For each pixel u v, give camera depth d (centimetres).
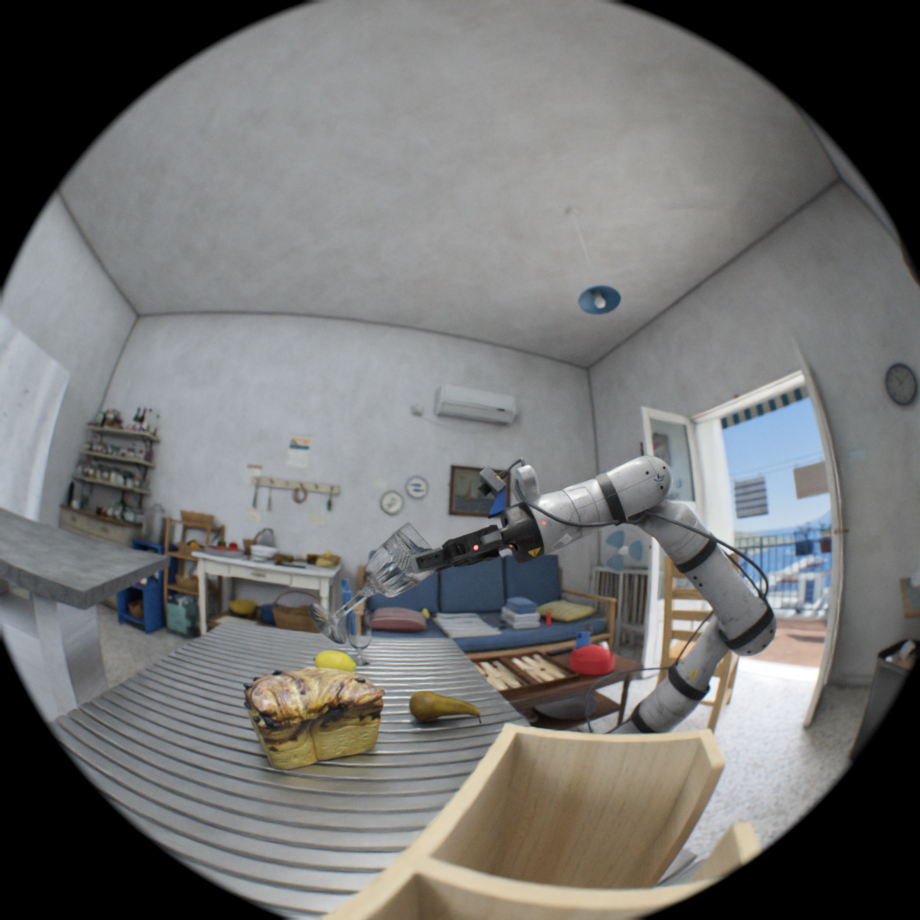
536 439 338.2
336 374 289.7
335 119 98.1
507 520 37.8
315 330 292.6
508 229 194.5
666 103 67.4
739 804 32.6
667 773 8.9
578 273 231.5
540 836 9.8
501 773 10.9
